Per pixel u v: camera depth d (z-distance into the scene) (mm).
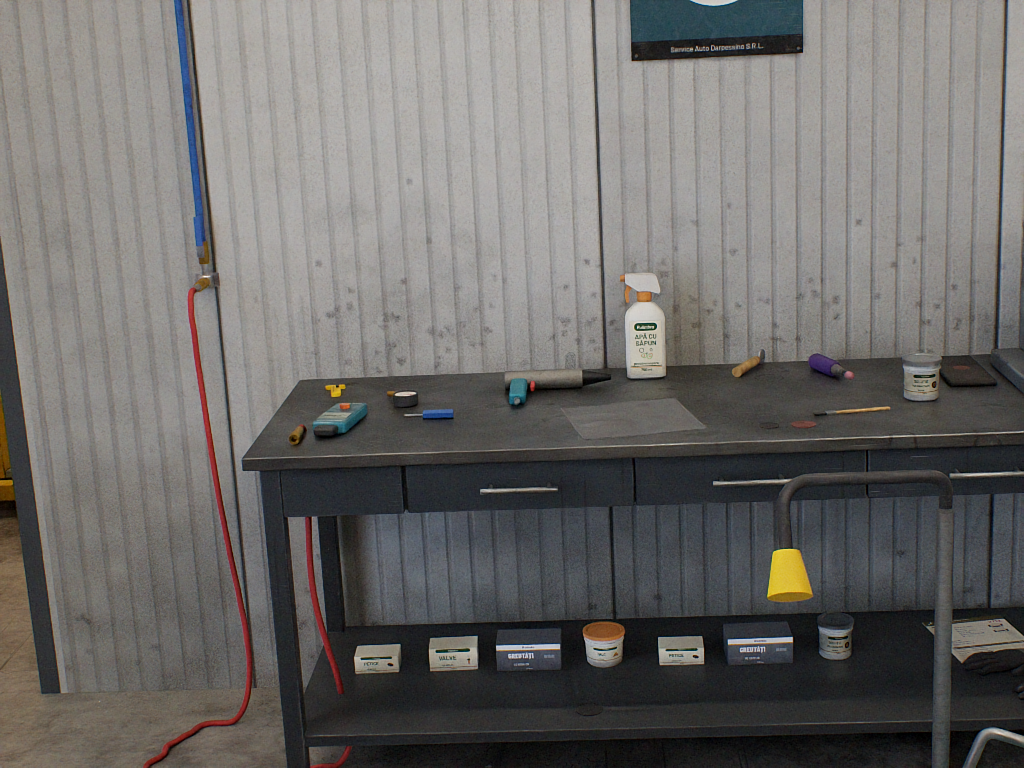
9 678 4358
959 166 3789
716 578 4082
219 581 4145
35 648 4213
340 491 3341
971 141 3773
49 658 4218
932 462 3264
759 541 4051
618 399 3622
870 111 3765
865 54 3732
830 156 3796
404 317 3943
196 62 3805
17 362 4016
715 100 3774
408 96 3804
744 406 3507
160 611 4174
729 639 3730
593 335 3933
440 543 4091
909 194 3811
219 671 4210
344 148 3842
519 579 4106
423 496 3332
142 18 3784
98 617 4186
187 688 4227
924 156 3786
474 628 4043
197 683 4222
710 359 3936
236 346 3981
